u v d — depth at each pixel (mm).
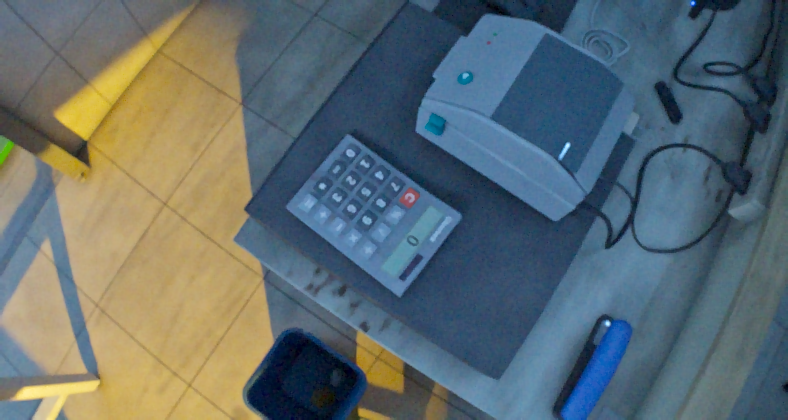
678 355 628
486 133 515
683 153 725
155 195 1656
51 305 1574
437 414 1494
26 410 1488
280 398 1428
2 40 1122
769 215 535
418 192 603
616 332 612
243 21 1797
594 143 493
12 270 1602
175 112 1721
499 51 524
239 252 1611
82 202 1654
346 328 1556
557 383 655
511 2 749
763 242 524
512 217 609
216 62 1761
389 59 656
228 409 1502
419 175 621
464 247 602
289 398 1481
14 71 1224
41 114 1421
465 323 582
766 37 770
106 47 1527
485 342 577
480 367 571
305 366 1526
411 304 588
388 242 591
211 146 1690
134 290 1586
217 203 1647
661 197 710
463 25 771
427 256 577
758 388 1470
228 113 1715
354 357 1536
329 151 629
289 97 1724
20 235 1631
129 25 1563
